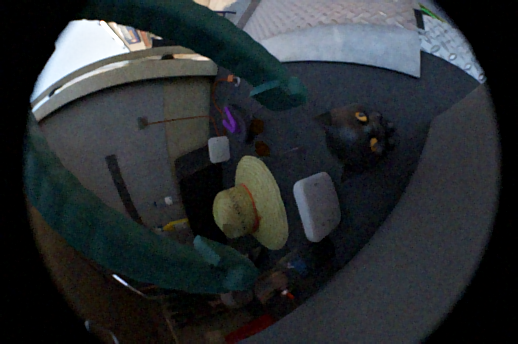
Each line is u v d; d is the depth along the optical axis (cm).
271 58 11.2
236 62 10.3
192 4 5.1
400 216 9.8
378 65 14.9
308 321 7.3
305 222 23.5
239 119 51.0
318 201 24.3
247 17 46.5
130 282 107.2
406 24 6.9
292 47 27.6
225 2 155.9
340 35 17.8
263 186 47.4
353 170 13.9
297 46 26.5
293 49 27.6
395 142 16.3
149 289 133.9
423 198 5.7
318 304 11.3
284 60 30.9
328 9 17.8
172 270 5.9
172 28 5.9
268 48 34.0
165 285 5.4
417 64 9.2
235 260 9.2
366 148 11.7
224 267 8.5
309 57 25.1
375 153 11.6
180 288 6.2
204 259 8.5
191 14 5.4
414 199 7.8
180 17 5.1
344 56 19.1
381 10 9.2
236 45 8.5
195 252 8.9
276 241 48.1
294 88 12.8
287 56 29.7
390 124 16.0
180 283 6.2
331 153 14.6
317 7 19.9
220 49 8.7
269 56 11.1
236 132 51.8
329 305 7.9
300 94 13.2
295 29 25.2
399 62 11.7
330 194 26.6
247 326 72.3
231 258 9.1
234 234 49.8
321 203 24.6
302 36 24.4
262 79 12.3
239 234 49.8
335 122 13.3
